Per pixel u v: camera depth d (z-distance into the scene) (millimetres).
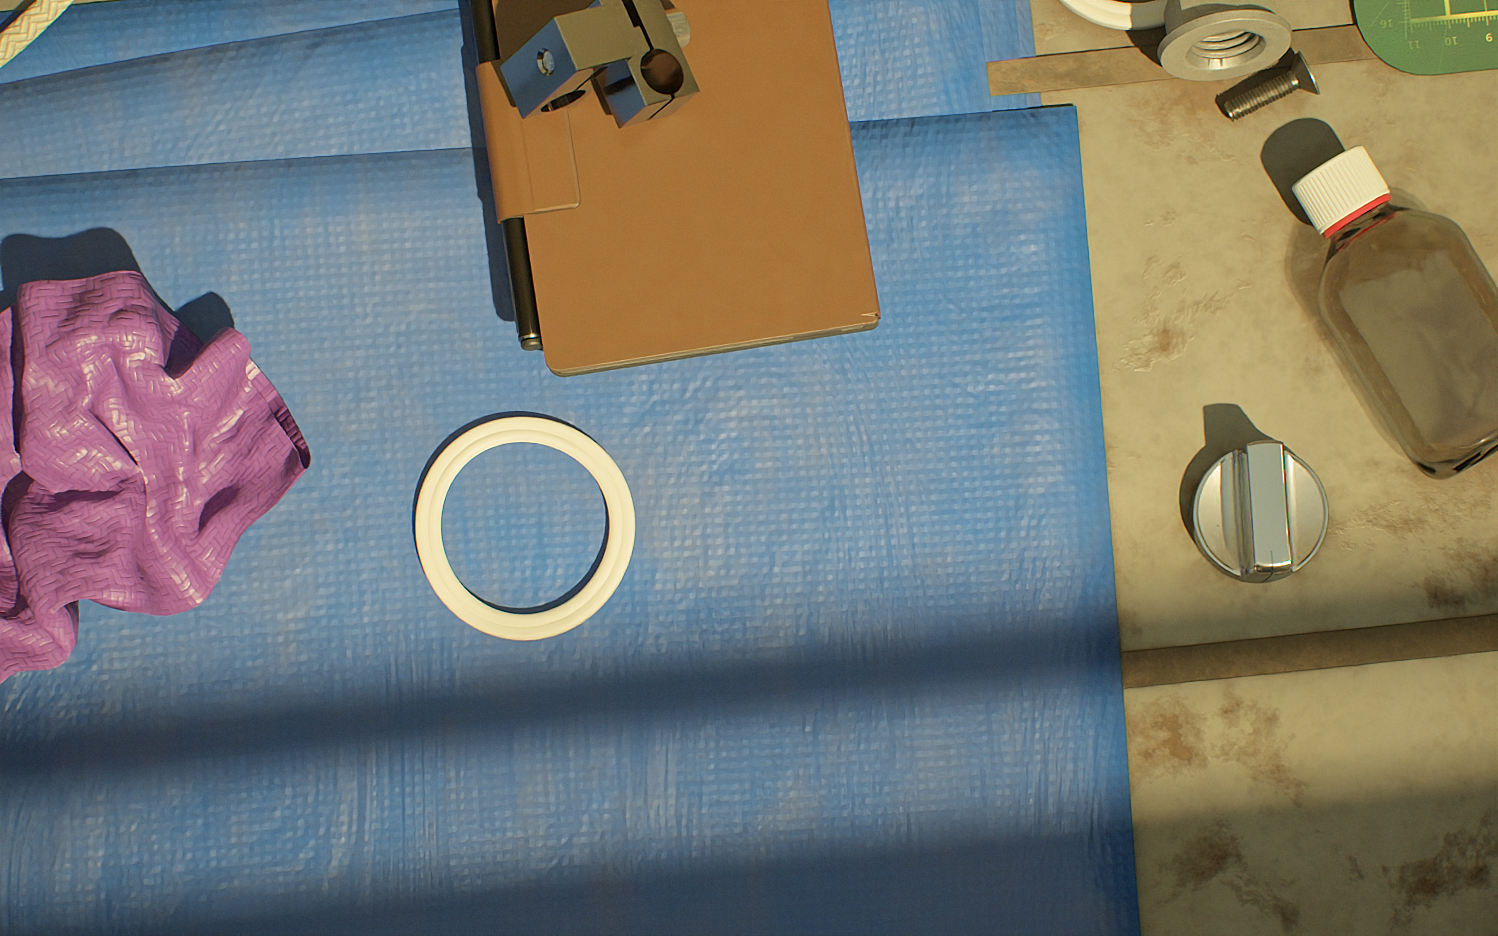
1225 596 1220
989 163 1232
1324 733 1215
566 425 1222
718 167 1205
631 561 1217
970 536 1218
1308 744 1215
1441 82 1238
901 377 1224
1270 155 1235
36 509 1192
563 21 1170
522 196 1203
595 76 1185
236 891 1205
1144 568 1220
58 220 1228
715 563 1217
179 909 1204
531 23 1217
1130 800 1209
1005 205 1230
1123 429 1225
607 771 1210
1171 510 1222
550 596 1216
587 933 1204
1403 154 1235
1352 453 1225
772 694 1213
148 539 1207
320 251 1227
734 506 1219
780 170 1205
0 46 1226
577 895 1205
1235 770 1214
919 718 1212
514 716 1211
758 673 1213
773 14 1216
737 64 1213
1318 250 1232
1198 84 1237
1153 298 1230
